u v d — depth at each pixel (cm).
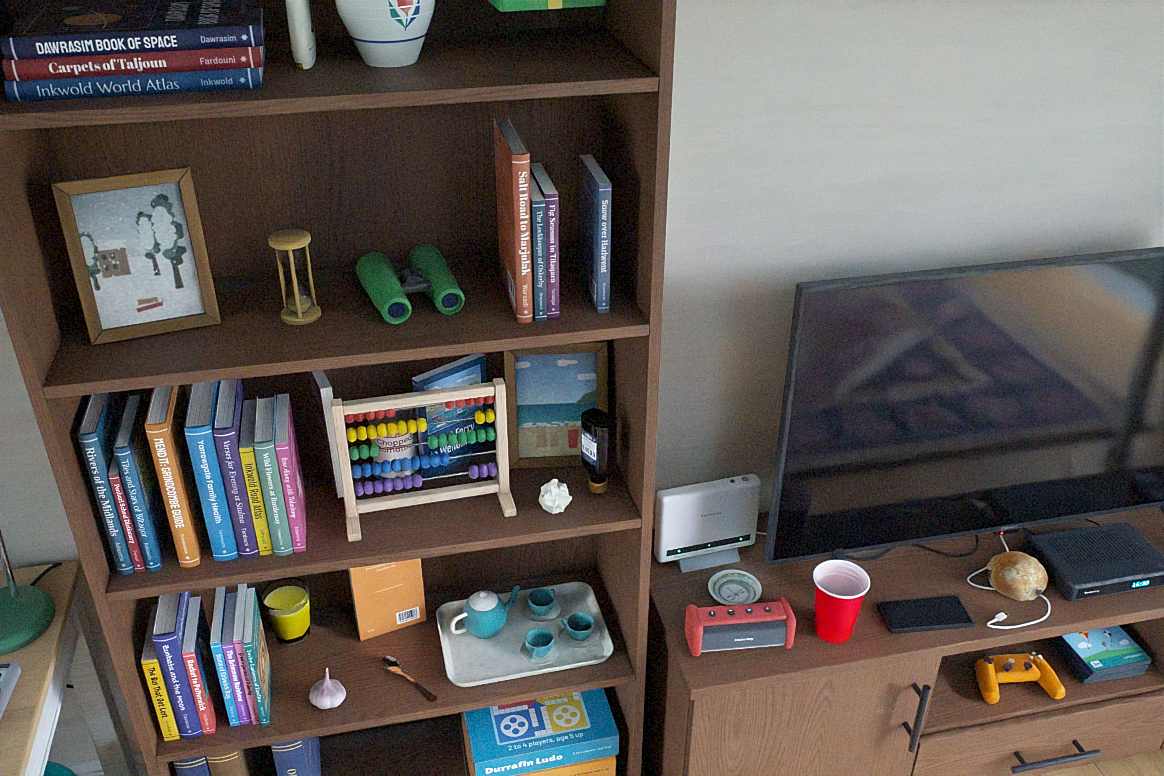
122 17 126.4
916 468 185.7
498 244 169.9
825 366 169.8
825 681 180.9
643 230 147.0
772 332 193.7
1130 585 191.2
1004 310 172.1
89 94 122.1
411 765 210.8
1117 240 200.6
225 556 157.9
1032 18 173.4
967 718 199.8
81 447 144.0
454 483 175.1
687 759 184.2
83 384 135.0
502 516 167.6
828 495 184.3
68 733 204.8
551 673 185.5
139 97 122.7
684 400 197.1
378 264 153.8
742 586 192.9
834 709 185.3
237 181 155.5
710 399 198.3
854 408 175.6
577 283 160.7
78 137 147.5
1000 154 185.2
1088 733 206.6
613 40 147.7
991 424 184.3
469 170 162.5
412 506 169.8
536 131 161.8
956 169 184.8
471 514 168.0
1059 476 194.8
